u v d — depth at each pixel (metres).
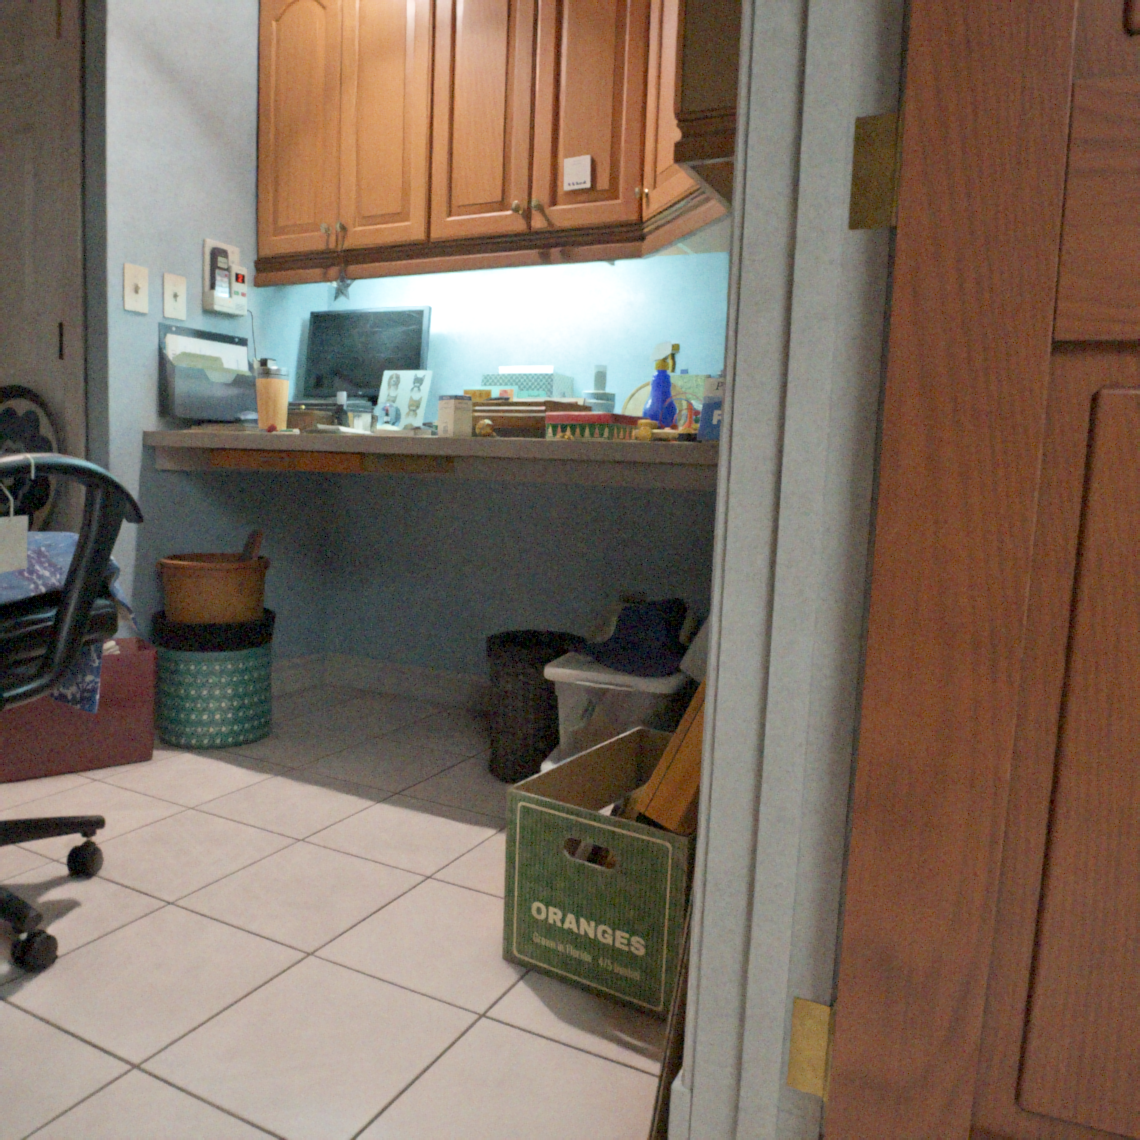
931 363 0.672
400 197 2.382
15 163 2.355
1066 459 0.652
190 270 2.445
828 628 0.763
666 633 1.972
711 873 0.830
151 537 2.411
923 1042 0.719
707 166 1.534
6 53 2.337
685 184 1.864
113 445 2.285
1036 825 0.682
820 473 0.744
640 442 1.743
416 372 2.625
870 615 0.706
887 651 0.704
